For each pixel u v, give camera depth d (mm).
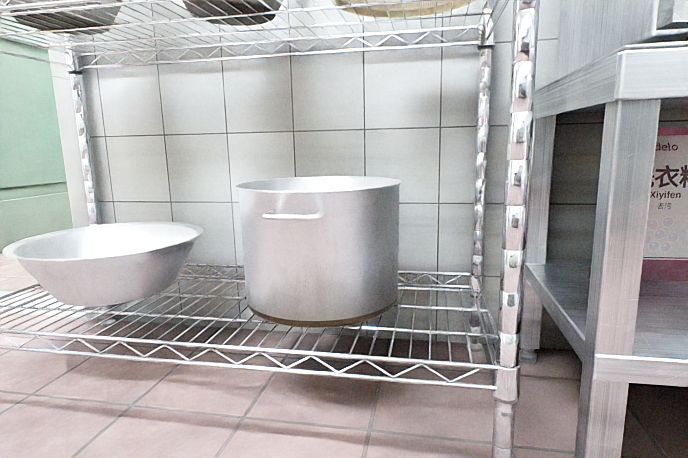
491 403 715
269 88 906
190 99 944
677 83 371
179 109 954
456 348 908
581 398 498
